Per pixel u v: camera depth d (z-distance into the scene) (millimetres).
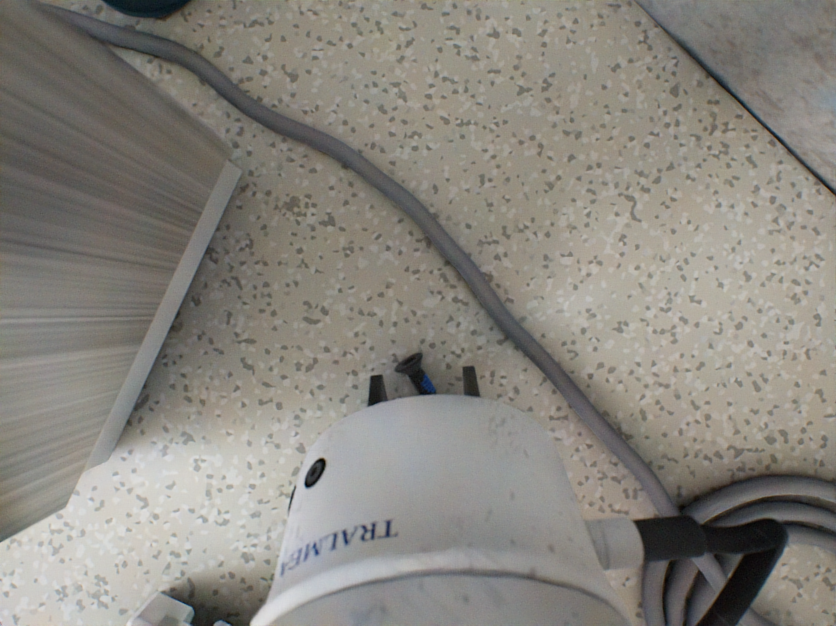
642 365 169
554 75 170
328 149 163
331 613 69
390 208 168
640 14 171
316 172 168
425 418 114
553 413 168
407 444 107
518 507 95
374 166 163
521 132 169
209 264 167
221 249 167
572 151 170
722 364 169
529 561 74
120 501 165
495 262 168
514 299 168
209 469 166
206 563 165
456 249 162
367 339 167
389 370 167
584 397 162
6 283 82
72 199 87
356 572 73
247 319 167
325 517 99
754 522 108
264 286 167
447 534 87
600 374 168
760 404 169
